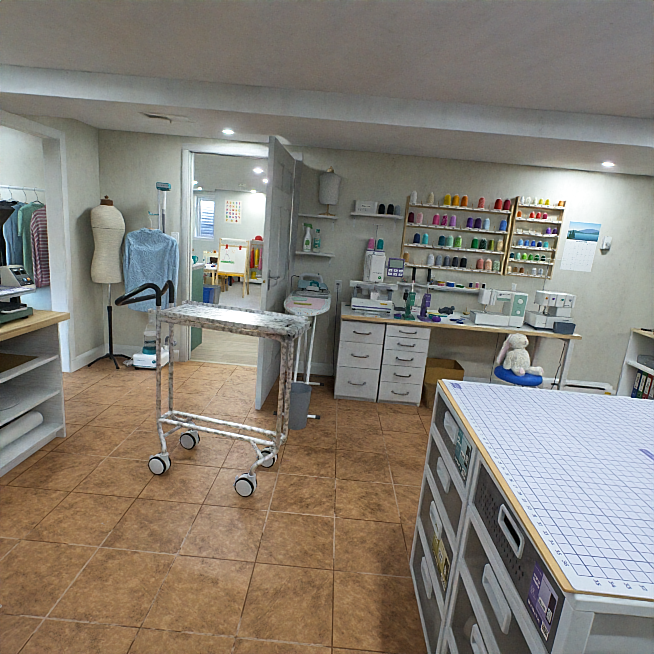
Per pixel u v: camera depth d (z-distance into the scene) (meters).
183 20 1.529
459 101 2.149
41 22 1.651
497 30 1.403
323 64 1.823
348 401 3.535
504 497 0.969
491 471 1.035
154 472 2.304
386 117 2.194
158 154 3.737
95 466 2.334
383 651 1.441
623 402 1.580
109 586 1.597
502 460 1.076
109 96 2.216
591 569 0.732
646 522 0.875
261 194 9.711
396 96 2.157
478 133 2.226
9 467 2.228
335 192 3.615
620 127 2.169
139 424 2.842
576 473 1.045
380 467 2.576
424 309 3.442
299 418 2.932
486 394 1.537
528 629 0.821
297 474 2.427
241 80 2.121
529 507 0.891
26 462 2.316
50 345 2.468
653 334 3.667
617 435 1.286
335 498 2.242
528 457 1.103
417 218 3.727
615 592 0.687
